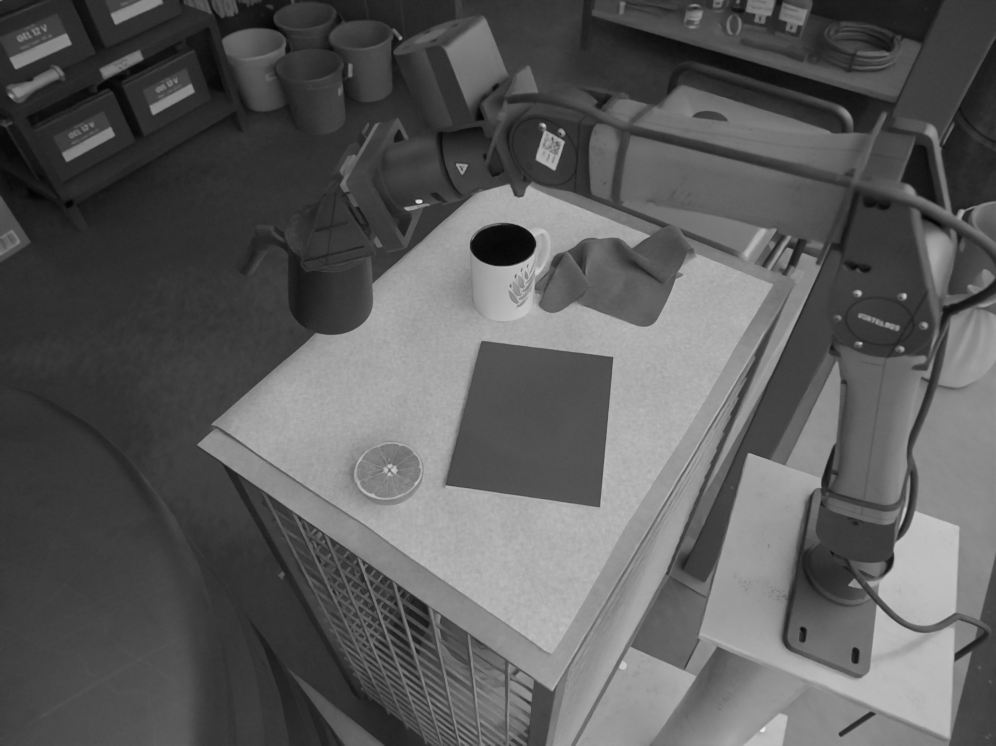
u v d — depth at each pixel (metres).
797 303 1.966
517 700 1.310
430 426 0.814
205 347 2.205
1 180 2.664
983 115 2.288
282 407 0.827
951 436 1.999
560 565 0.706
